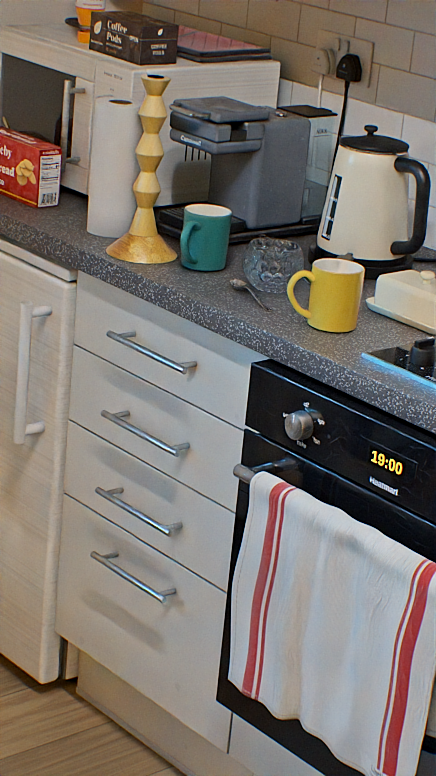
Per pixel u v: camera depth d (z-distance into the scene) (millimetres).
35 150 3121
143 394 2892
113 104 2947
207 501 2806
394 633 2346
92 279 2950
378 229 2898
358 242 2902
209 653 2867
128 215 3011
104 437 2997
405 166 2858
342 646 2472
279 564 2533
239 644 2633
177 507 2870
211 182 3104
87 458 3047
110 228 3008
